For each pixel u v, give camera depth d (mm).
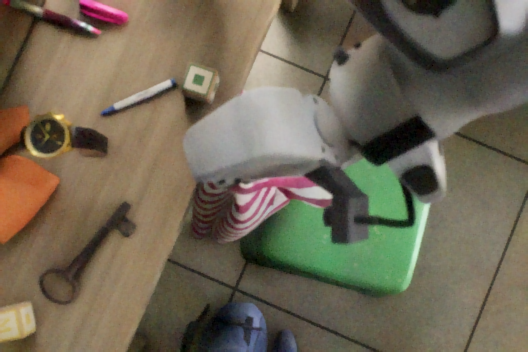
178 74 619
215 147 364
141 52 621
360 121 366
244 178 416
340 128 449
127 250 604
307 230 895
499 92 329
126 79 619
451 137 1177
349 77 369
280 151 351
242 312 1005
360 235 412
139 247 604
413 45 300
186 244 1158
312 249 893
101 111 616
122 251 604
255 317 1026
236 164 356
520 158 1174
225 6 625
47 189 594
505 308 1150
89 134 541
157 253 604
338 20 1196
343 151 436
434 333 1145
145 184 610
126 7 625
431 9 284
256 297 1150
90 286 601
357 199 408
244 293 1151
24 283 601
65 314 598
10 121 604
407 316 1148
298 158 368
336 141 427
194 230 869
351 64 372
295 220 896
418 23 290
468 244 1160
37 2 624
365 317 1148
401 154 371
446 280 1154
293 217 897
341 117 385
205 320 1146
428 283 1153
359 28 1195
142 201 608
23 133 534
